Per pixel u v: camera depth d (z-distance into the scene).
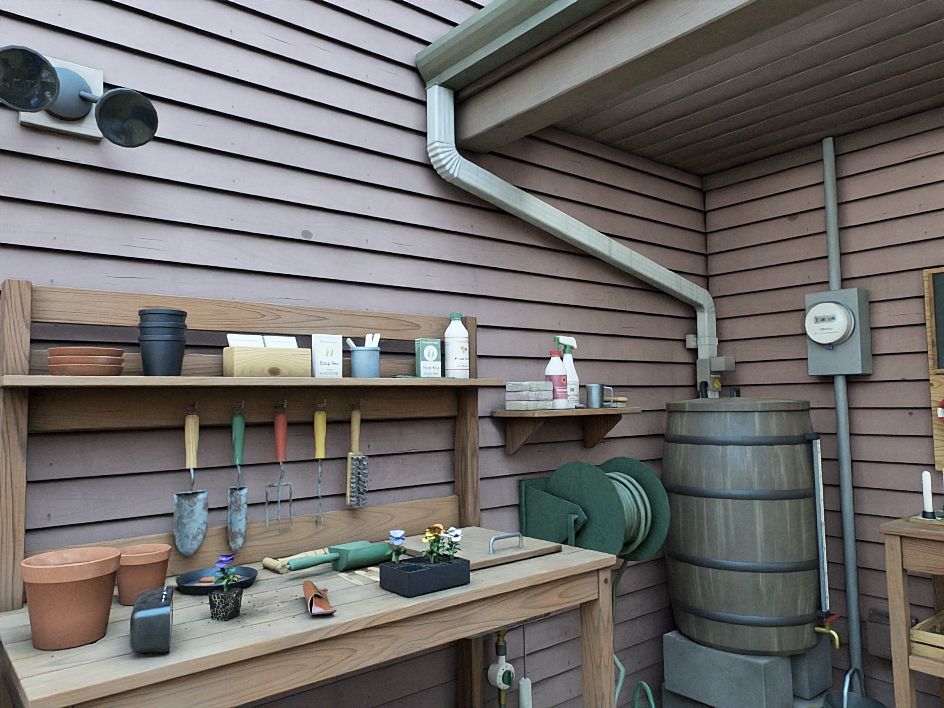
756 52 2.091
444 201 2.294
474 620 1.480
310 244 1.975
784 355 2.952
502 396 2.397
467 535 1.944
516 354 2.440
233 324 1.754
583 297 2.690
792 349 2.930
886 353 2.663
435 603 1.401
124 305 1.597
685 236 3.164
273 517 1.851
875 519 2.675
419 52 2.206
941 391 2.478
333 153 2.036
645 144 2.827
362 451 2.026
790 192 2.965
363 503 1.898
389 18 2.186
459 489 2.172
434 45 2.144
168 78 1.750
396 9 2.214
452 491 2.236
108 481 1.612
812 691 2.488
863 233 2.733
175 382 1.503
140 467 1.647
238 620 1.288
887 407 2.655
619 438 2.788
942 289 2.477
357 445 1.914
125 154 1.673
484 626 1.497
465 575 1.498
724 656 2.397
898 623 2.184
